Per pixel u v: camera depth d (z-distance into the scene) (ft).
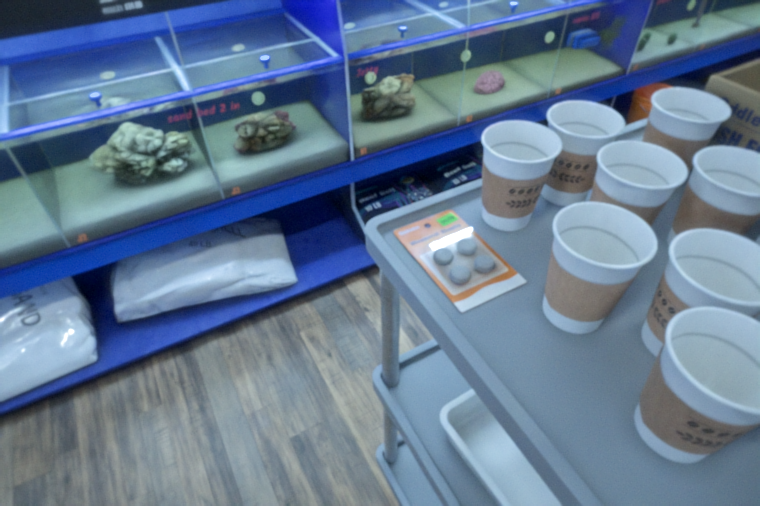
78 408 4.323
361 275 5.438
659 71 6.733
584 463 1.335
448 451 2.487
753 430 1.396
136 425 4.203
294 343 4.794
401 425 2.549
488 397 1.488
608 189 1.717
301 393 4.402
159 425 4.200
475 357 1.537
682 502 1.261
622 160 1.859
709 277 1.539
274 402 4.342
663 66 6.741
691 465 1.328
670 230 1.950
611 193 1.715
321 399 4.357
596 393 1.486
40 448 4.067
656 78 6.742
